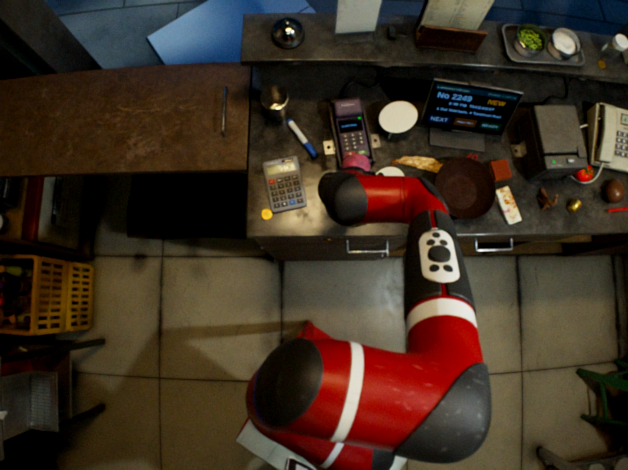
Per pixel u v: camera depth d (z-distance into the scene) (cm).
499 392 193.7
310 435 39.2
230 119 119.8
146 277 201.5
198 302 199.8
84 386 190.4
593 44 105.3
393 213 71.5
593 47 105.1
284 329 198.2
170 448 186.1
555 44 99.8
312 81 122.5
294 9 230.2
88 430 186.3
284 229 114.1
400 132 119.9
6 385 118.9
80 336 195.1
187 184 210.2
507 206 114.7
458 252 57.9
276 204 113.8
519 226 115.4
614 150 116.8
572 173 112.3
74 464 182.6
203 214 207.7
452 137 119.4
